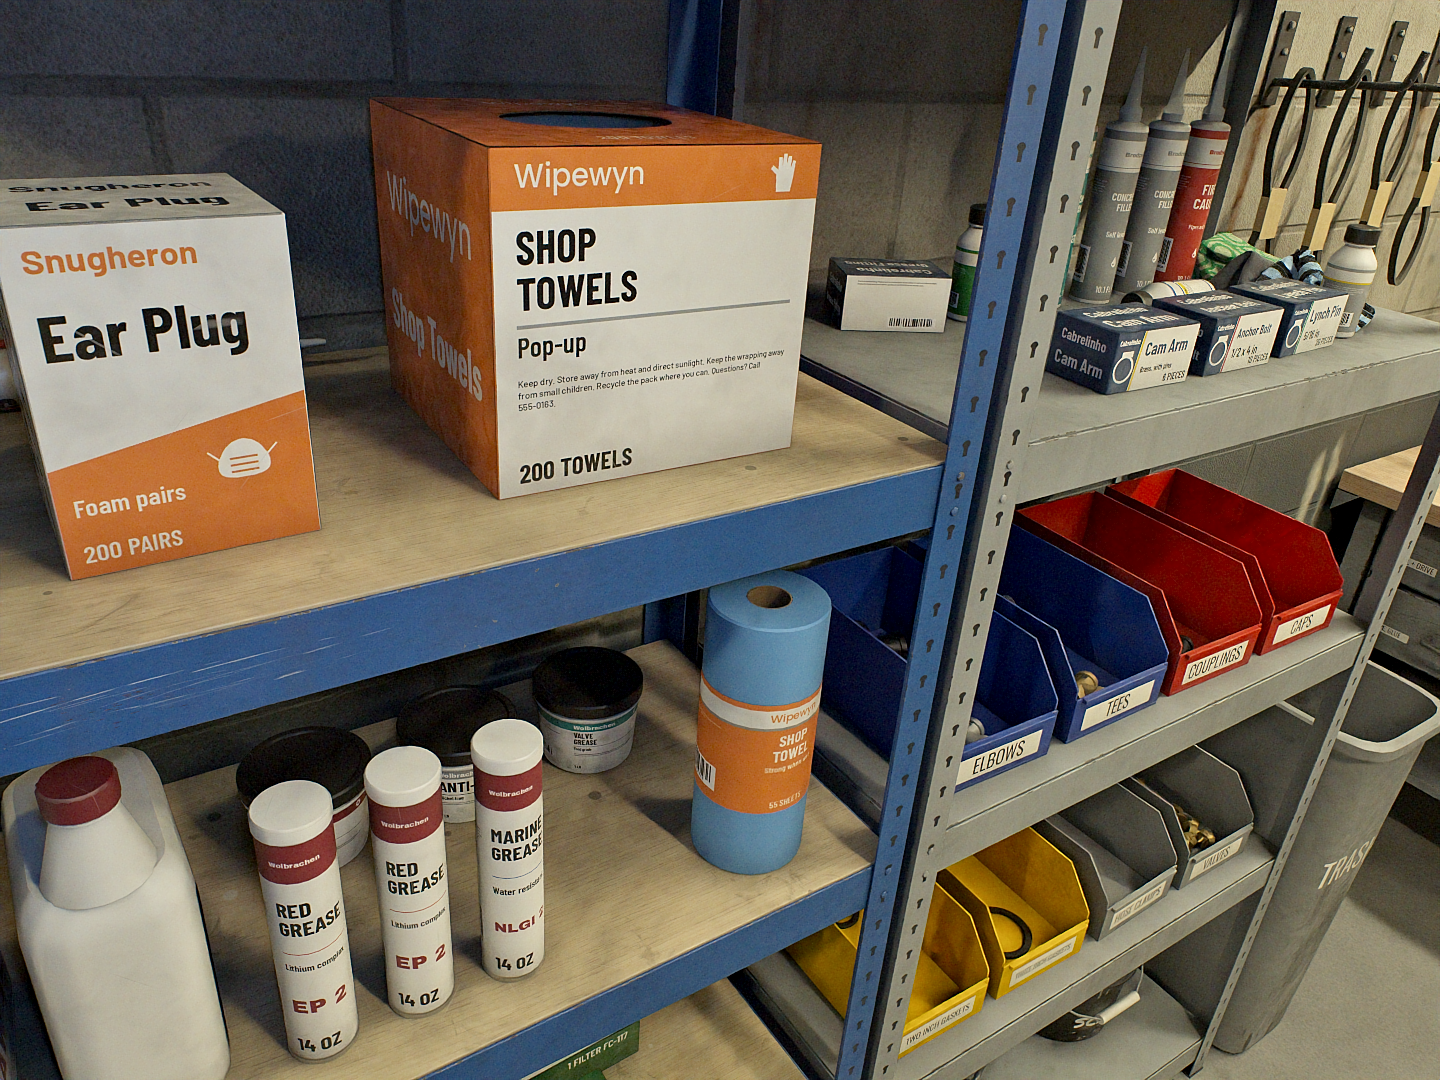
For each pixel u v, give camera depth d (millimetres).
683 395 798
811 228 795
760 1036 1385
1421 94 1782
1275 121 1609
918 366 1093
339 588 634
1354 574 2364
